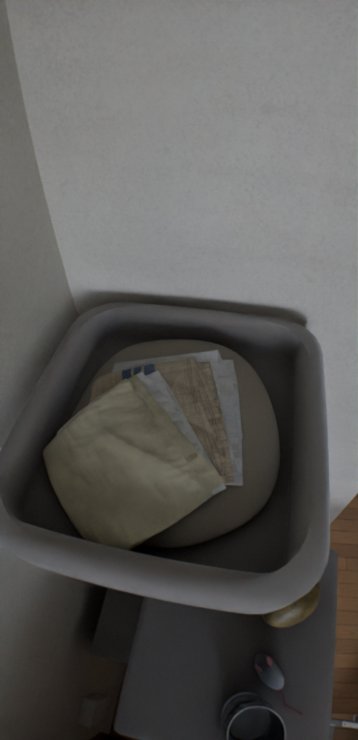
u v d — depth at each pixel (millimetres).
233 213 418
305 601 420
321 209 393
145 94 330
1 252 372
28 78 325
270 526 339
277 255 449
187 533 314
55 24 280
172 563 276
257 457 361
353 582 1284
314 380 407
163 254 478
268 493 343
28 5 265
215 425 370
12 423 433
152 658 420
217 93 321
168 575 264
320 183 371
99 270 514
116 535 301
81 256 500
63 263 514
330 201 384
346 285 461
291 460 389
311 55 277
